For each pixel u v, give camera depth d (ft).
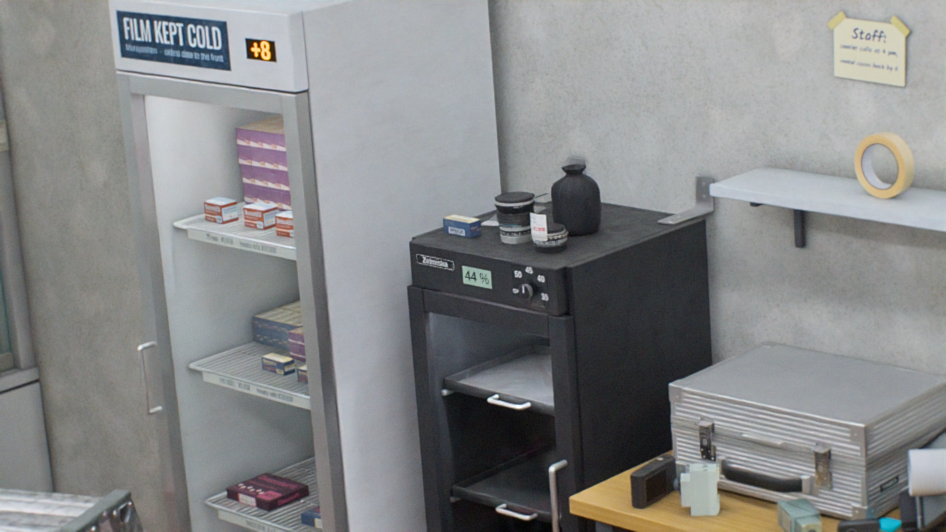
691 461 13.159
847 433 12.340
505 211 13.781
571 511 13.171
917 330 13.387
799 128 13.645
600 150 14.809
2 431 19.868
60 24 18.619
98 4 18.195
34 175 19.394
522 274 13.446
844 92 13.352
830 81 13.403
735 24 13.795
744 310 14.280
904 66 12.993
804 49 13.480
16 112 19.362
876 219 12.736
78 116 18.744
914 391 12.716
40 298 19.775
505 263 13.526
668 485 13.059
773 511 12.722
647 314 13.806
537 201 14.737
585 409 13.518
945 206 12.684
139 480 19.376
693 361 14.185
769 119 13.787
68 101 18.793
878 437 12.365
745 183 13.498
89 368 19.501
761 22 13.654
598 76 14.669
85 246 19.111
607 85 14.633
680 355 14.085
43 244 19.545
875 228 13.427
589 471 13.621
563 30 14.785
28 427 20.060
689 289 14.060
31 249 19.693
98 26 18.264
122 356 19.114
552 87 14.972
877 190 12.961
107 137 18.530
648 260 13.744
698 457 13.115
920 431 12.665
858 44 13.180
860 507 12.386
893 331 13.511
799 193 13.185
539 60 14.996
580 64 14.752
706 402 12.979
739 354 13.555
